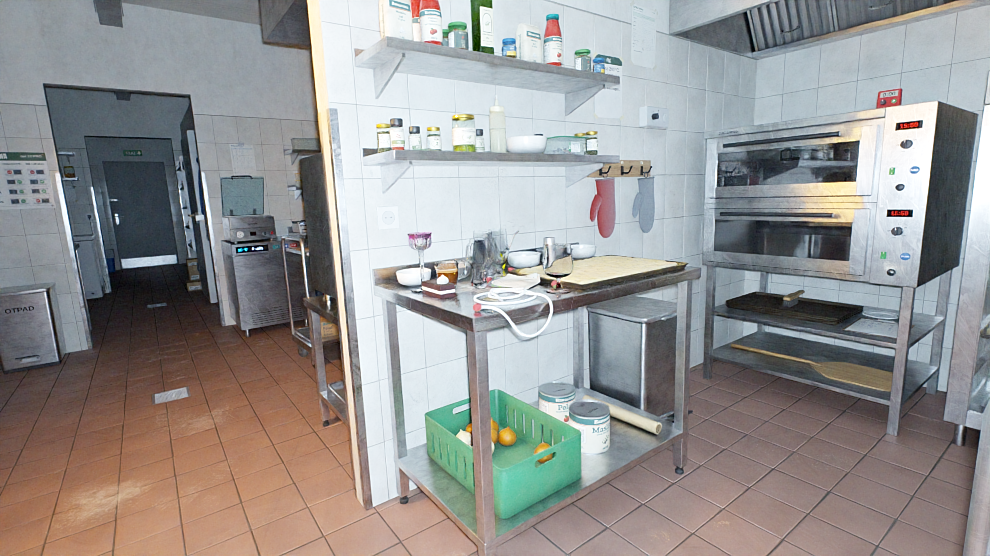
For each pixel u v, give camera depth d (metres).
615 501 1.830
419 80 1.765
